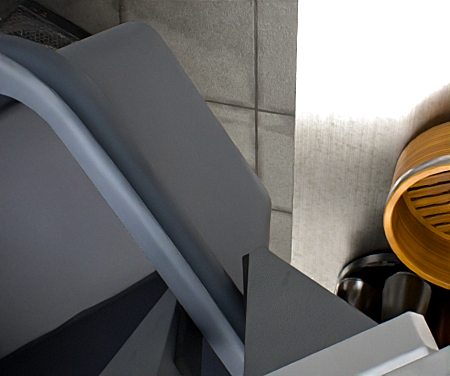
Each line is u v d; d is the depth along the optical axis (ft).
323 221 2.562
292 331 0.433
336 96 2.243
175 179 0.692
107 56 0.700
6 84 0.472
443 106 2.172
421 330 0.360
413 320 0.367
